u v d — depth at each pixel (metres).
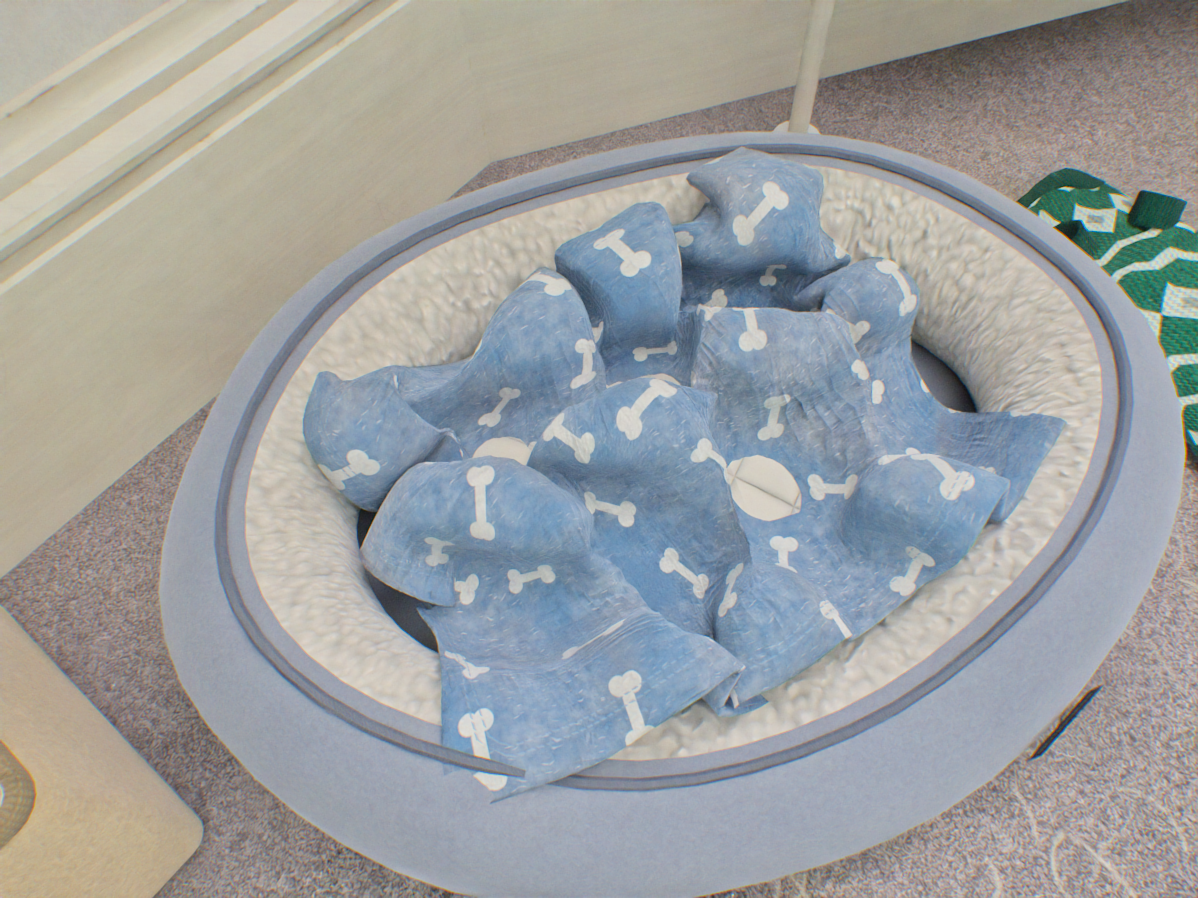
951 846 0.447
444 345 0.491
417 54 0.562
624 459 0.413
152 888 0.430
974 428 0.472
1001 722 0.401
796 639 0.388
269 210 0.537
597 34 0.617
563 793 0.373
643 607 0.416
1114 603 0.396
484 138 0.662
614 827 0.379
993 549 0.413
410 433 0.425
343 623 0.392
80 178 0.433
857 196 0.499
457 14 0.570
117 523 0.546
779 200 0.465
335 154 0.554
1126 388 0.421
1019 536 0.408
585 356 0.460
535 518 0.400
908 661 0.415
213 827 0.461
